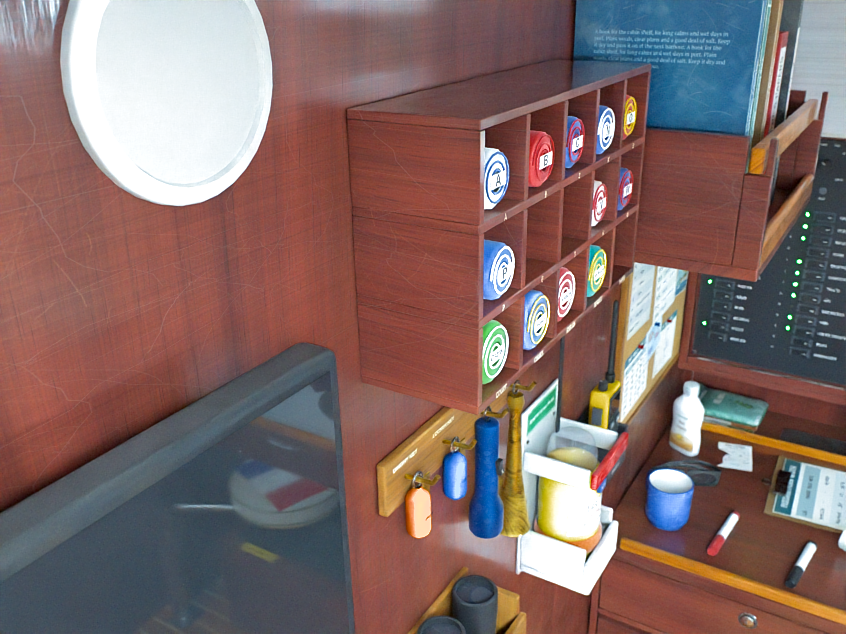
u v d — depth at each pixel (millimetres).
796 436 1837
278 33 555
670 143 936
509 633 970
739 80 902
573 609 1506
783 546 1505
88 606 391
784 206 1069
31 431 451
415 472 830
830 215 1572
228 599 481
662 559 1464
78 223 451
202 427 441
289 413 497
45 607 369
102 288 473
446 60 748
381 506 796
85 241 457
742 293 1722
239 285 571
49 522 367
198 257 533
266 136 565
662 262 991
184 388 545
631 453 1655
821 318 1655
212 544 459
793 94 1209
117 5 435
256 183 566
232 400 467
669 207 963
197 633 463
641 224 988
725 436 1859
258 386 482
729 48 896
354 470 750
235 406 462
